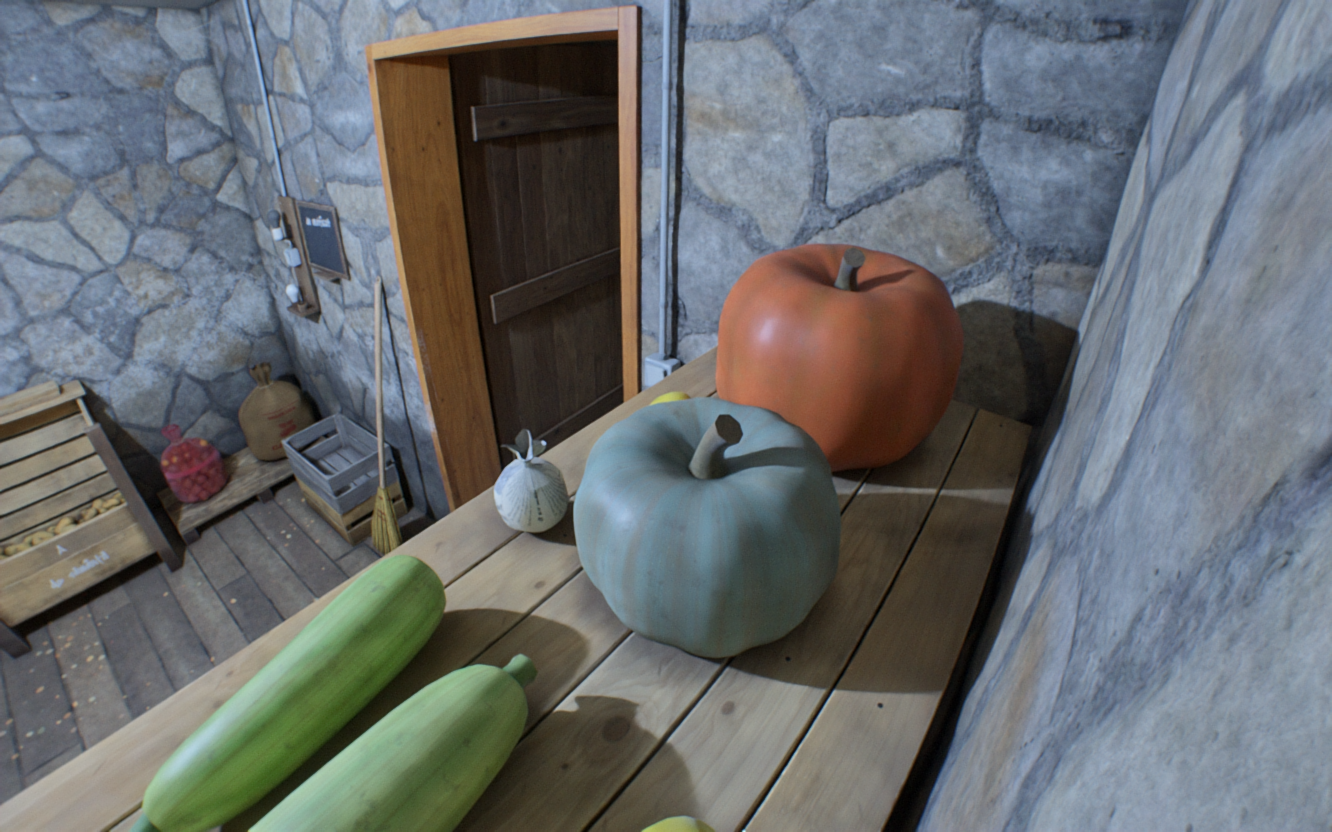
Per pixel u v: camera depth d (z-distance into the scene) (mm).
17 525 2093
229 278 2646
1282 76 194
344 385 2688
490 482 2575
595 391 3038
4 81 1717
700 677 482
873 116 862
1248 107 223
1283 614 94
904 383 611
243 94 2148
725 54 953
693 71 1003
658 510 435
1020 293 849
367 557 2472
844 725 440
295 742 363
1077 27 638
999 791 226
